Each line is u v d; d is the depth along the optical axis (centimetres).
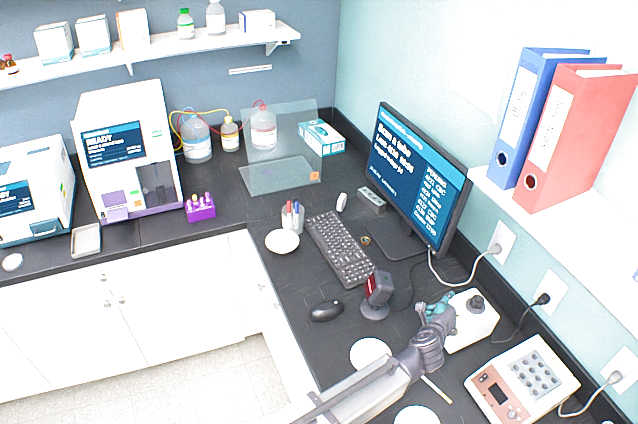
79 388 177.7
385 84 159.7
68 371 160.6
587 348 93.6
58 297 135.2
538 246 105.1
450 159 109.5
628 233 72.4
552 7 81.7
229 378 192.6
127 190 137.4
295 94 196.9
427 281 130.4
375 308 117.5
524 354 99.3
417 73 138.4
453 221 112.4
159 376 189.4
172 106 174.2
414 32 133.5
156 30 150.7
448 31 117.7
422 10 126.1
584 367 95.2
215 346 191.5
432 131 139.0
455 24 113.9
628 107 71.6
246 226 150.1
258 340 211.5
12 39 126.6
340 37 185.2
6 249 128.7
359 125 189.4
